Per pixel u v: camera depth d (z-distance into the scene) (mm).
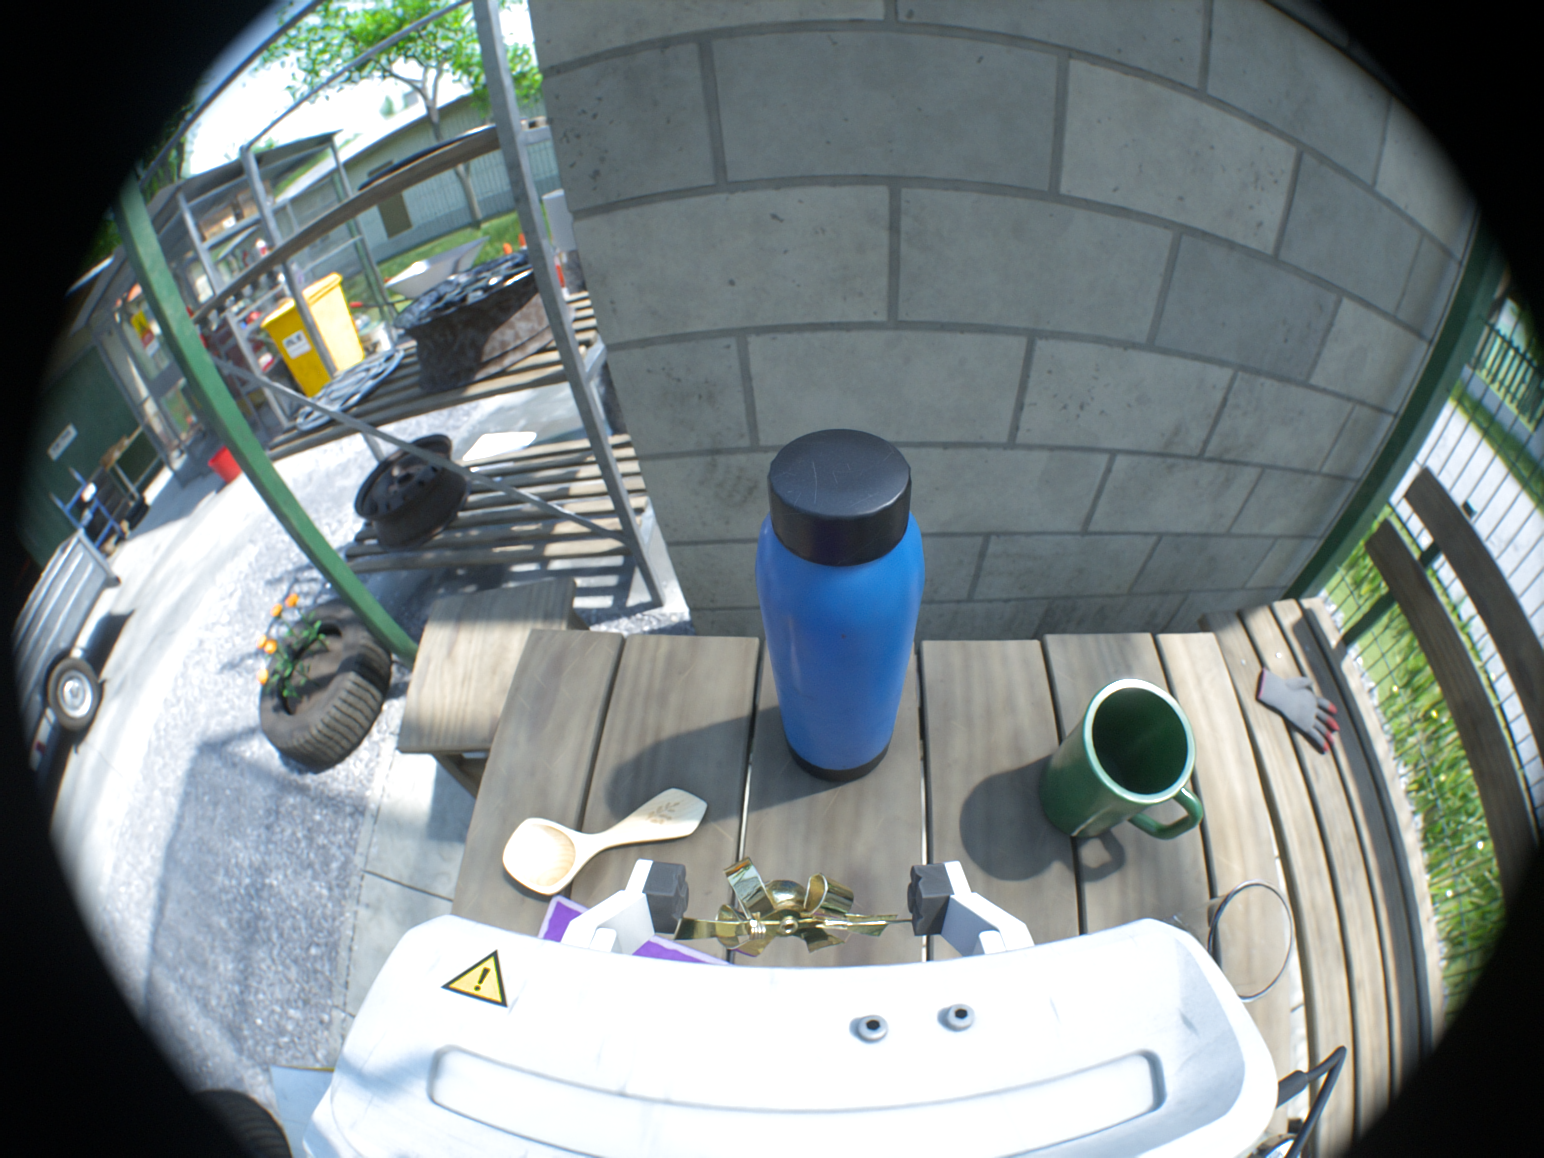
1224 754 334
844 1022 83
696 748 385
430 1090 52
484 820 348
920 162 468
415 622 1437
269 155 1551
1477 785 294
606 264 568
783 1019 84
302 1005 650
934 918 133
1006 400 726
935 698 397
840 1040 79
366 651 1189
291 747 983
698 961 286
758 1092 67
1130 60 306
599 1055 71
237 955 676
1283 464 748
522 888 315
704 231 543
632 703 411
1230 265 488
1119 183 443
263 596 1595
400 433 2259
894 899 307
